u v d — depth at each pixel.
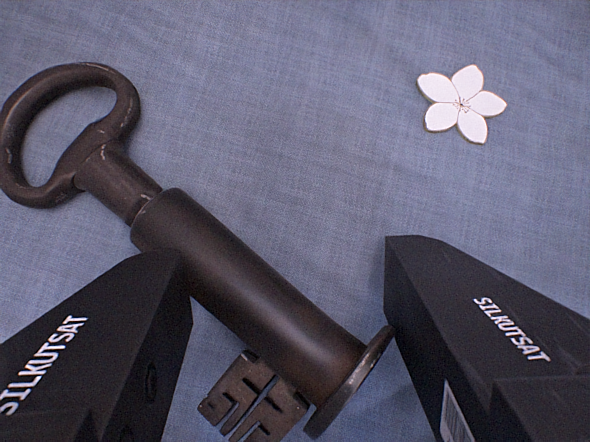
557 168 0.173
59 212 0.160
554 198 0.170
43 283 0.154
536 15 0.189
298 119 0.173
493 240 0.165
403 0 0.188
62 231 0.158
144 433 0.092
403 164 0.171
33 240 0.157
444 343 0.091
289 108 0.174
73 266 0.156
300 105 0.174
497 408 0.069
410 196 0.168
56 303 0.153
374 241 0.163
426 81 0.178
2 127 0.157
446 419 0.091
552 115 0.179
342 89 0.177
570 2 0.192
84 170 0.148
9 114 0.158
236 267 0.133
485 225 0.166
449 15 0.187
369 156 0.171
